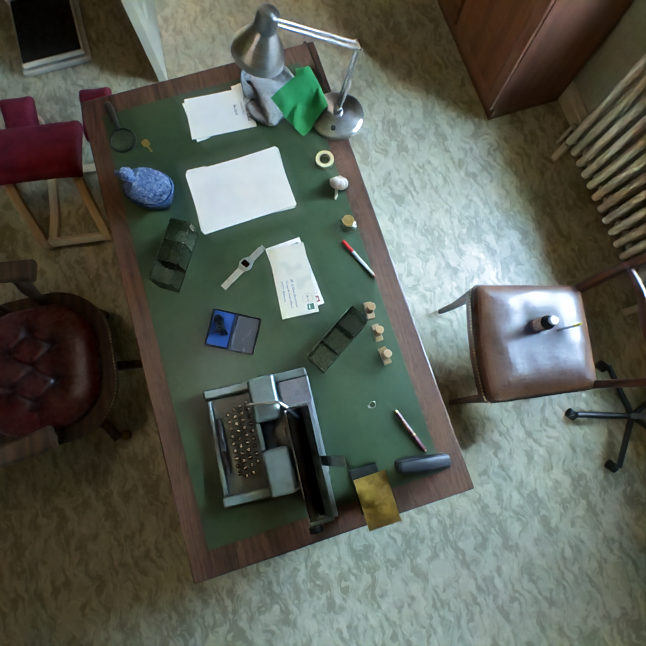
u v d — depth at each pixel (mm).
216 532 1205
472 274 2159
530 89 2166
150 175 1302
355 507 1222
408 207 2224
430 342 2093
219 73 1482
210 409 1236
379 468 1241
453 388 2052
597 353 2090
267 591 1880
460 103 2341
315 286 1341
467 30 2205
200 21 2424
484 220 2214
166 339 1306
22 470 1965
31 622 1849
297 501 1222
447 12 2394
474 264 2169
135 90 1466
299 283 1341
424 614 1868
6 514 1929
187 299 1330
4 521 1923
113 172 1280
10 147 1717
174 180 1404
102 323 1639
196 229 1373
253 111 1431
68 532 1917
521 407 2038
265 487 1177
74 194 2221
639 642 1856
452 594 1884
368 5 2454
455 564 1907
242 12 2438
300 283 1341
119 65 2366
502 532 1934
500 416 2029
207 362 1294
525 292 1669
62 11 2341
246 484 1210
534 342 1628
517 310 1648
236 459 1197
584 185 2256
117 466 1972
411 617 1866
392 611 1869
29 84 2339
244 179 1404
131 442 1992
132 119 1445
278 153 1423
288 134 1439
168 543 1912
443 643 1848
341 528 1211
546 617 1871
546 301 1657
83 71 2357
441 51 2401
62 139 1731
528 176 2263
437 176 2258
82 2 2441
